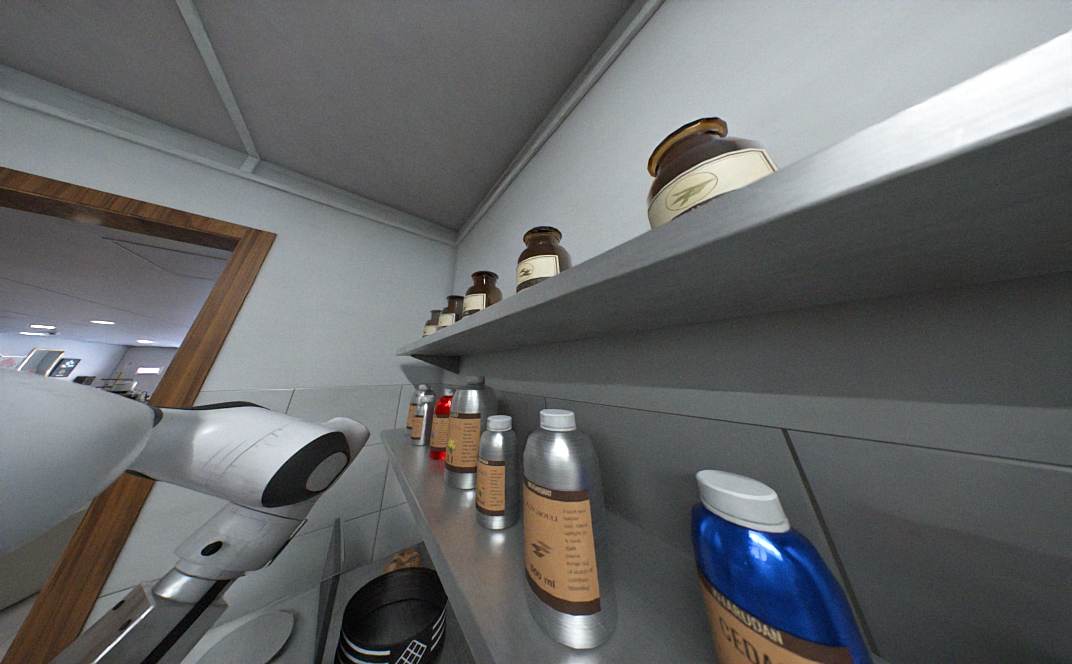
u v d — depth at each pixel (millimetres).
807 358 188
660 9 397
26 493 77
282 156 786
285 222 781
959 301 144
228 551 215
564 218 493
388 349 845
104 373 5999
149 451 197
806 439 180
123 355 6368
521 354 515
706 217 96
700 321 244
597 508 176
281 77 575
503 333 319
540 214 576
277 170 816
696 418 239
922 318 153
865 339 169
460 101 627
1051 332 123
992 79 54
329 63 549
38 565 1207
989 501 127
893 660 138
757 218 83
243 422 245
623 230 362
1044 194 68
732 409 218
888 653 140
